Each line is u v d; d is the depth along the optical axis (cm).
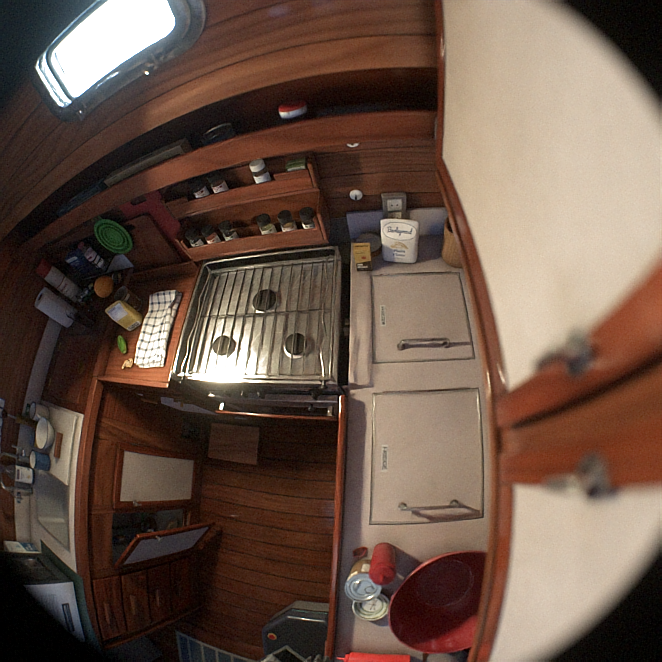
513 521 21.1
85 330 106.5
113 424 99.7
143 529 135.9
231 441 159.0
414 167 73.3
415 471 64.6
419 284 87.9
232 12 26.1
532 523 17.4
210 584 124.3
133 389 100.1
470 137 30.3
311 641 85.0
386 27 29.4
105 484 86.9
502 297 28.9
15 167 41.1
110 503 86.2
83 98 32.0
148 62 29.0
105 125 41.8
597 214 11.3
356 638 44.4
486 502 56.8
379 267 93.5
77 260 99.7
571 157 12.3
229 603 117.0
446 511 58.2
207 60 34.3
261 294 96.2
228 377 80.1
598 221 11.3
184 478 140.2
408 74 47.9
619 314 10.1
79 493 70.5
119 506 89.0
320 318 90.5
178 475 135.7
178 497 131.2
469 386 71.3
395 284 89.5
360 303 88.7
